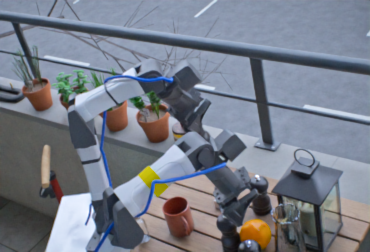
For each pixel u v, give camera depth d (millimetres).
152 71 1500
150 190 1321
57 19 2243
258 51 1735
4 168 2999
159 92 1557
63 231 1867
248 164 1907
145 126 2049
